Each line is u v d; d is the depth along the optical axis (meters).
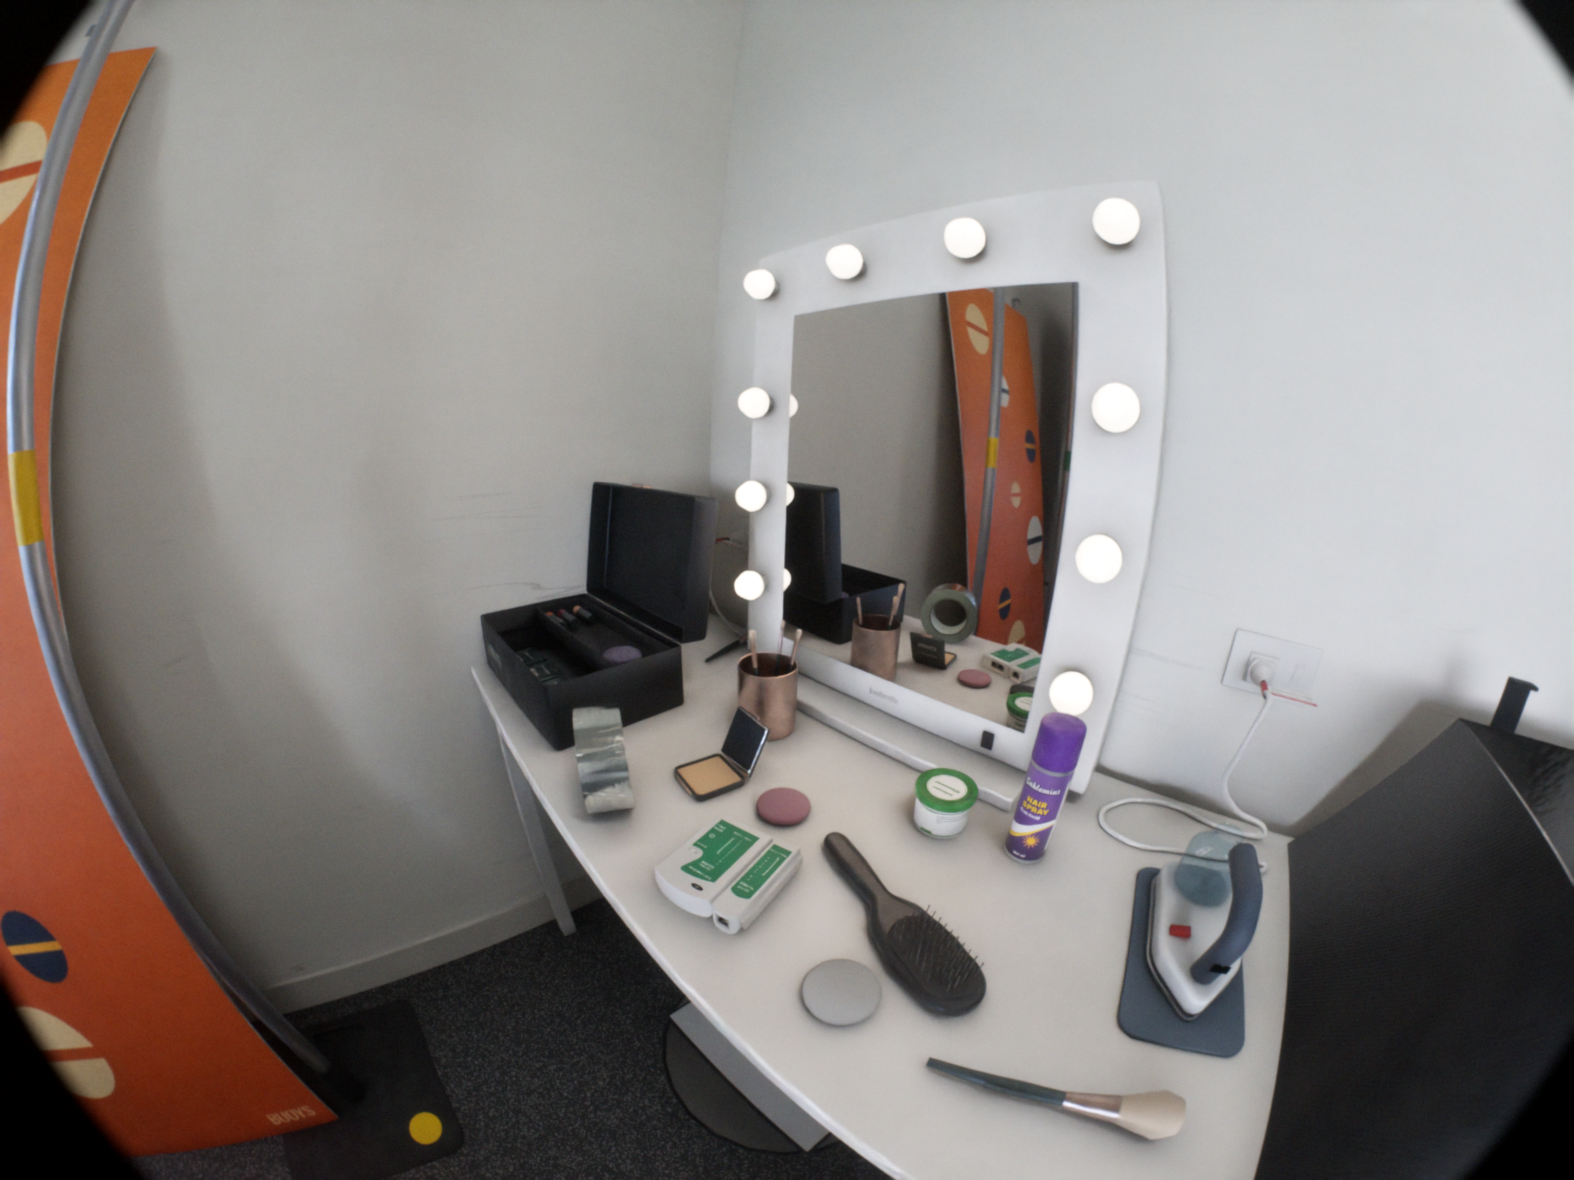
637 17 0.678
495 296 0.712
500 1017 0.687
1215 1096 0.155
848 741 0.676
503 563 0.834
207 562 0.437
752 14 0.816
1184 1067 0.189
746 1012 0.286
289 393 0.500
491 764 0.863
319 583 0.589
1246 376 0.418
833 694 0.770
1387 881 0.192
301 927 0.537
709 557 0.738
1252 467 0.433
